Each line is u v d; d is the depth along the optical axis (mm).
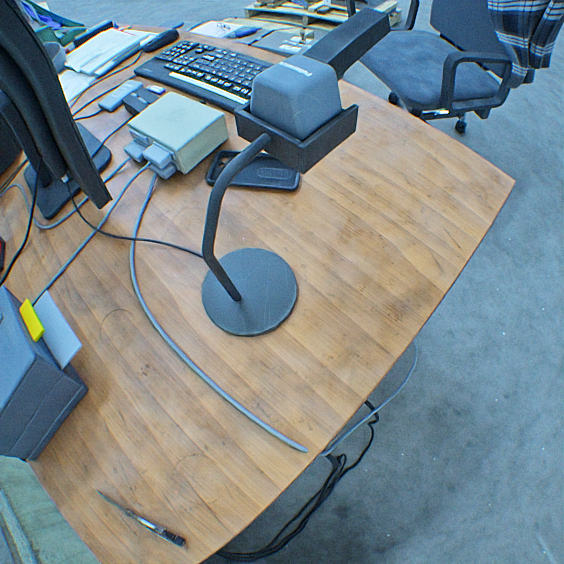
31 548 546
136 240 559
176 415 455
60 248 568
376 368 479
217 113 600
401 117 679
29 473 722
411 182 607
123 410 456
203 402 463
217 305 506
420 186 603
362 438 1135
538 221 1480
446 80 975
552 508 932
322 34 2149
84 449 427
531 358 1219
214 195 340
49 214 587
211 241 374
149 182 619
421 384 1203
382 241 559
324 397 465
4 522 561
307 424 451
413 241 558
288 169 618
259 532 1001
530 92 1982
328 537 991
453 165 625
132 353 490
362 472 1087
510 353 1233
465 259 544
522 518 935
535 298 1321
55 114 333
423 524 991
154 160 570
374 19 320
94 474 411
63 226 588
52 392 392
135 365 483
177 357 489
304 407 460
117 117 711
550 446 1057
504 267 1382
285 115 322
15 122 445
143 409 458
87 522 370
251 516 400
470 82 1145
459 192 599
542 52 892
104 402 459
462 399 1174
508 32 904
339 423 451
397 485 1062
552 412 1118
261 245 558
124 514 388
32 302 518
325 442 441
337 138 360
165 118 603
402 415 1162
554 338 1246
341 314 511
